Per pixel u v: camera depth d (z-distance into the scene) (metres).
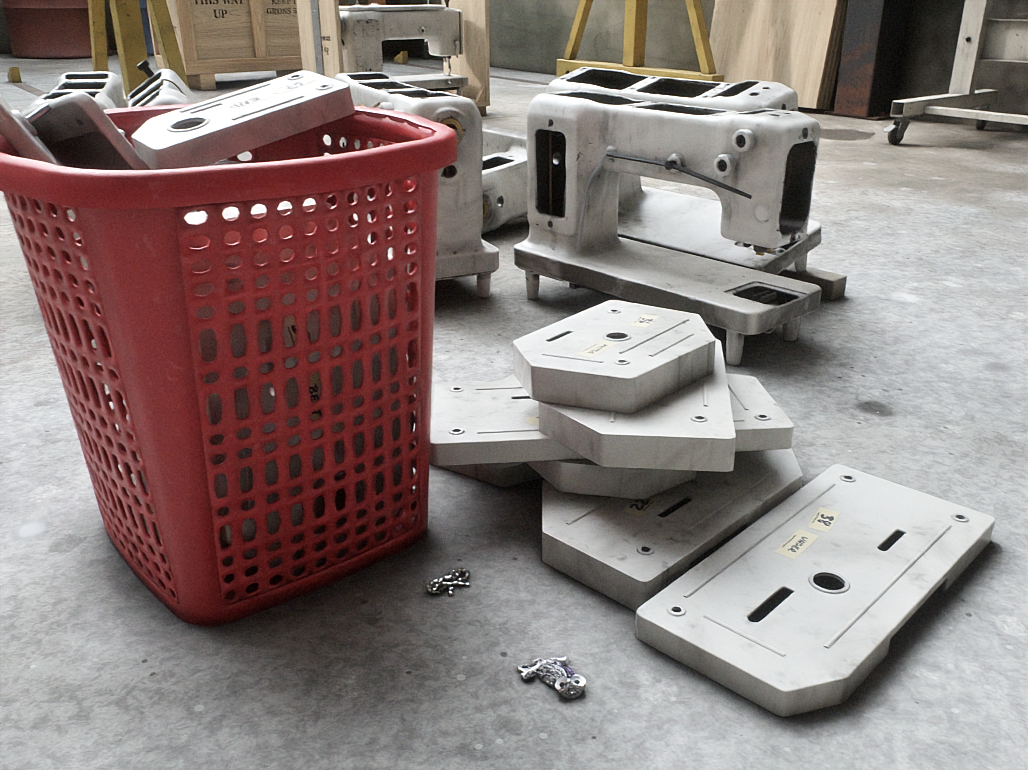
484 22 3.503
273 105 0.847
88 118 0.762
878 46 3.422
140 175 0.603
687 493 0.919
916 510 0.907
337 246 0.748
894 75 3.531
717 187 1.280
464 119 1.423
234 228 0.652
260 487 0.749
